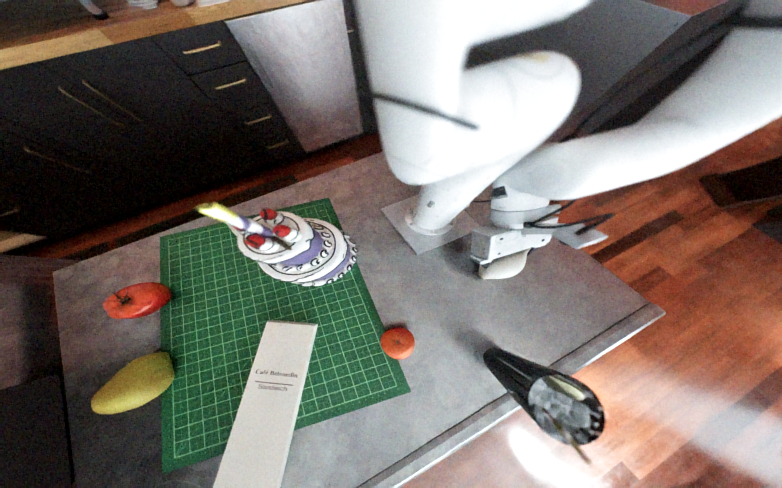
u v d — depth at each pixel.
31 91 0.686
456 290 0.382
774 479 0.814
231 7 0.700
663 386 0.943
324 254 0.308
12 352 0.332
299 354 0.327
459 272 0.396
